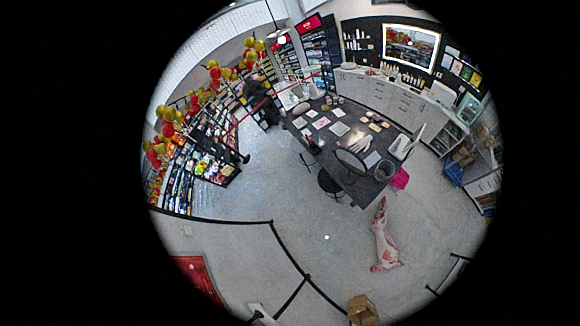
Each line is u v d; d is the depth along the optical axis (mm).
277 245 1045
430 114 961
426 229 794
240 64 1771
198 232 306
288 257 985
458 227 508
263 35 1610
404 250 769
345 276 783
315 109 1100
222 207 1664
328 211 1316
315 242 1123
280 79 5056
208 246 306
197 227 325
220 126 1987
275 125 2576
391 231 974
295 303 350
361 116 901
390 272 653
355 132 820
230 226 670
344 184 637
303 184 1591
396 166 607
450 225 618
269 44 2998
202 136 1133
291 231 1252
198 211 1755
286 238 1204
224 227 593
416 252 679
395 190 1220
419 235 796
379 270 670
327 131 887
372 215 1156
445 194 895
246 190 1759
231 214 1537
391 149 634
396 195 1192
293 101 2966
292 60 2876
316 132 909
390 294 418
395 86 1190
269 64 3927
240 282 268
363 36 961
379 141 731
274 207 1485
